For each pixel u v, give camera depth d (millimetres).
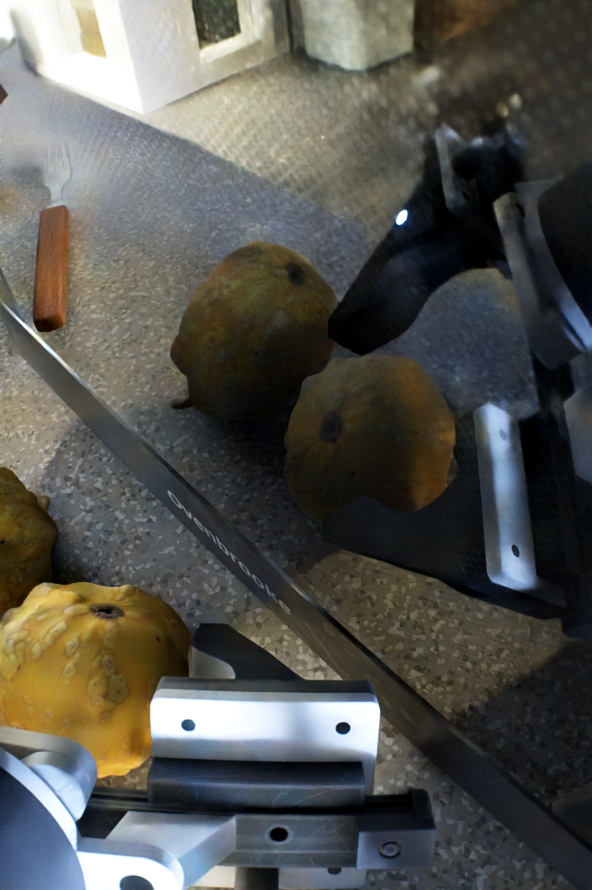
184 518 247
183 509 238
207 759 124
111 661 172
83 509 285
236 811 116
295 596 194
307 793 117
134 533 275
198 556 267
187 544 270
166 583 261
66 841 97
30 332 264
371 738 124
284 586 196
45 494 291
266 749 124
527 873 187
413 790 120
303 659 238
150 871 98
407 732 197
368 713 123
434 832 111
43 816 95
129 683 173
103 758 176
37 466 301
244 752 124
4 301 268
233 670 160
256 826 115
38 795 97
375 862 111
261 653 173
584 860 148
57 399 324
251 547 199
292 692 127
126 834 108
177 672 189
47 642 173
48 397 325
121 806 115
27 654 172
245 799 117
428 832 111
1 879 78
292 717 123
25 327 267
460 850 194
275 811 116
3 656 174
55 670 170
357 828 113
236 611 252
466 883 188
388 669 173
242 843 116
